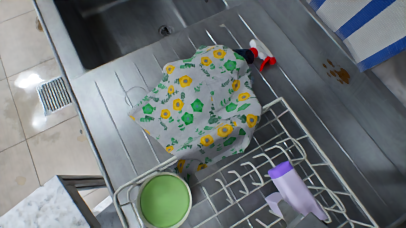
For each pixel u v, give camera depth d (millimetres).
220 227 423
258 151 472
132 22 1010
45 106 1455
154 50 552
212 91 457
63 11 651
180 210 388
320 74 529
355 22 165
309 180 454
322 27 460
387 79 414
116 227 1001
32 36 1634
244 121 391
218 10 662
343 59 450
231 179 452
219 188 446
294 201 277
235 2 606
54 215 511
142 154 467
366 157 471
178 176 374
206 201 438
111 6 1033
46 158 1344
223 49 495
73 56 544
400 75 389
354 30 169
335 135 486
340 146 477
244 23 583
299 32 524
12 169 1320
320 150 386
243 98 476
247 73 489
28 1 1742
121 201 436
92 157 1349
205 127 467
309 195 277
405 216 429
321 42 480
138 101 506
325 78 521
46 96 1481
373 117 453
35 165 1329
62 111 1444
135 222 424
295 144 459
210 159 444
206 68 472
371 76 422
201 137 393
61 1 704
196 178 451
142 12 1029
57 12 587
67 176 583
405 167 442
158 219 384
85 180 657
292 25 534
